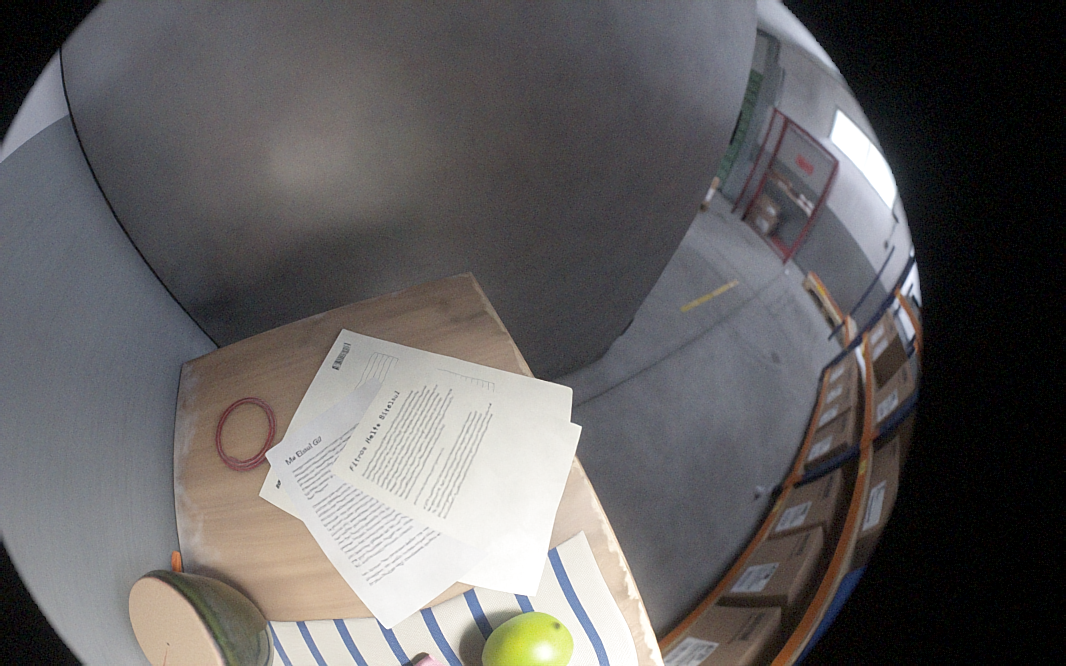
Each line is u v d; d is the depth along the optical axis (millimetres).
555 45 226
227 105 184
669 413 1150
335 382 306
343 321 355
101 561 72
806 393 1054
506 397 293
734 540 707
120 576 83
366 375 311
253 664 79
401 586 192
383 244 422
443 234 446
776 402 1078
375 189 345
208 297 360
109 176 148
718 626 319
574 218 506
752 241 2254
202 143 201
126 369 205
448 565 203
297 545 209
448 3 167
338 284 451
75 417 111
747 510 773
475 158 352
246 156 241
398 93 251
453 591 190
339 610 175
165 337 296
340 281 448
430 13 175
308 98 220
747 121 1894
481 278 563
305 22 146
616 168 425
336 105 239
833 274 1391
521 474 247
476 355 324
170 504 207
